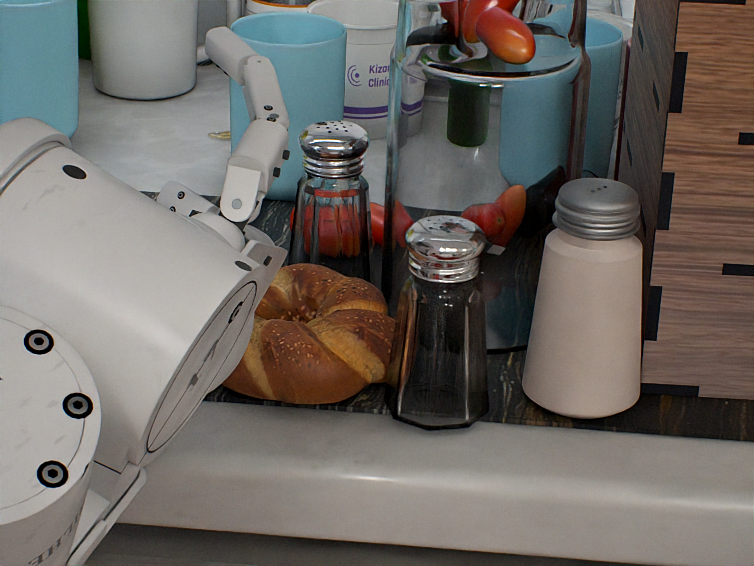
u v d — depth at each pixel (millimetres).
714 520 827
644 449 861
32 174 579
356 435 864
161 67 1278
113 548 952
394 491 837
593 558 842
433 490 835
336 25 1117
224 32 791
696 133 848
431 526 842
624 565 927
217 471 842
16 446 520
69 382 537
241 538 942
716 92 840
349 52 1197
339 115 1110
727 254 872
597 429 875
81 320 565
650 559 839
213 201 1114
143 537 947
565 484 832
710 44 831
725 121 845
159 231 580
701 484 834
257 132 721
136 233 576
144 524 859
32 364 538
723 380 899
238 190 702
